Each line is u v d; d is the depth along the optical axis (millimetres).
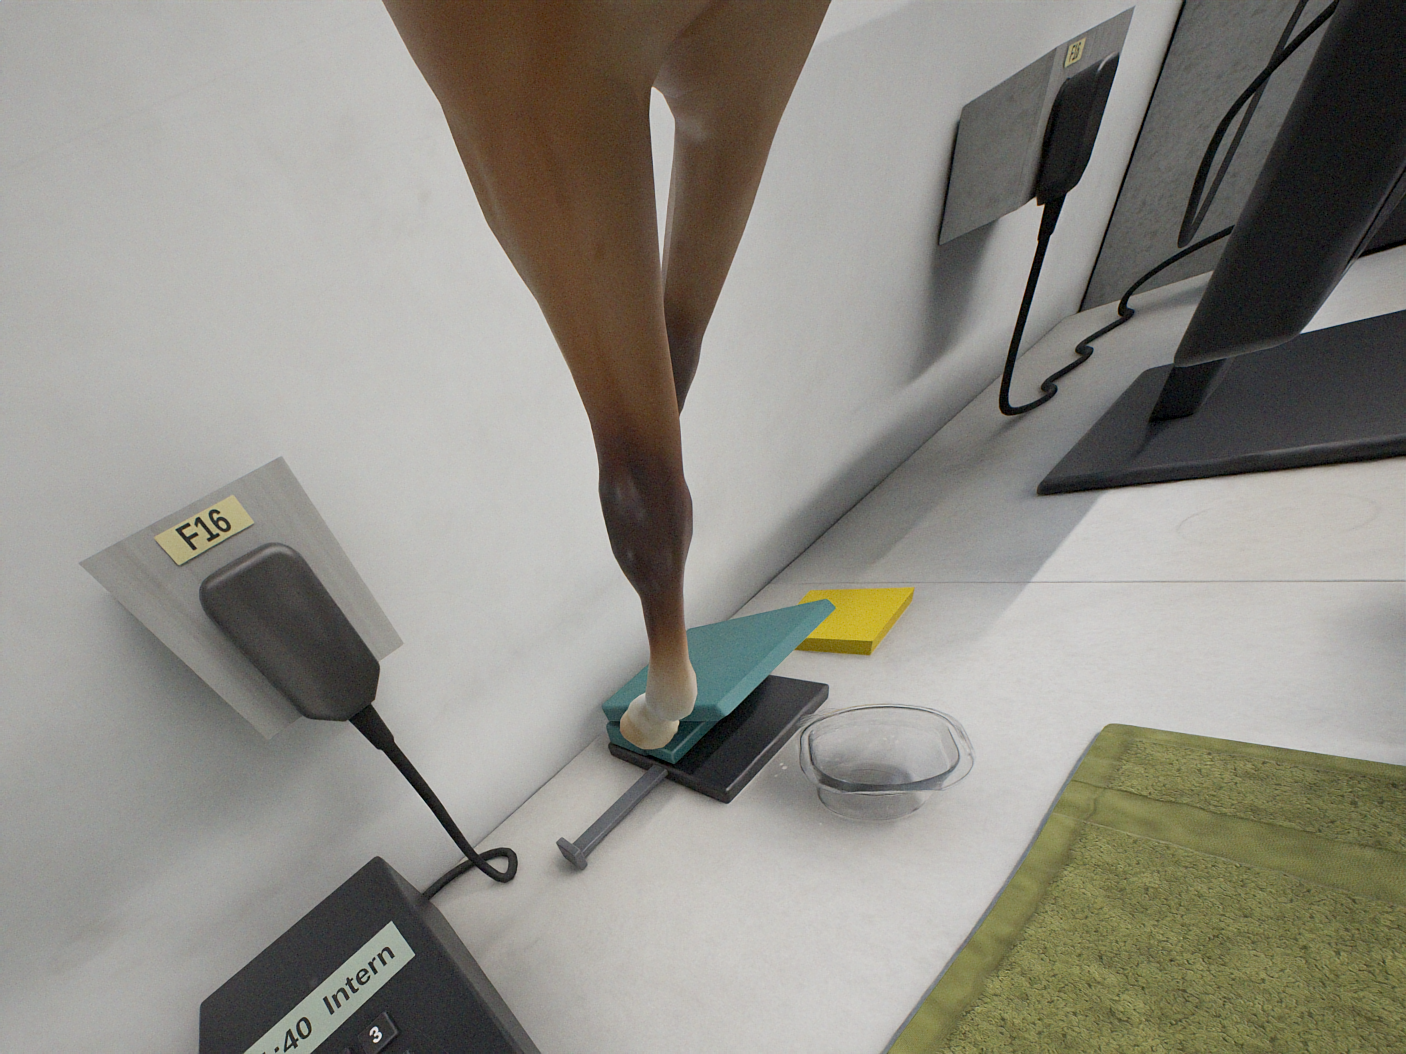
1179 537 271
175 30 134
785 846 236
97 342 148
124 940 224
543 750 346
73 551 163
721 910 226
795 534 434
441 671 269
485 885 305
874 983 179
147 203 143
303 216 164
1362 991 128
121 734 191
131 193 141
